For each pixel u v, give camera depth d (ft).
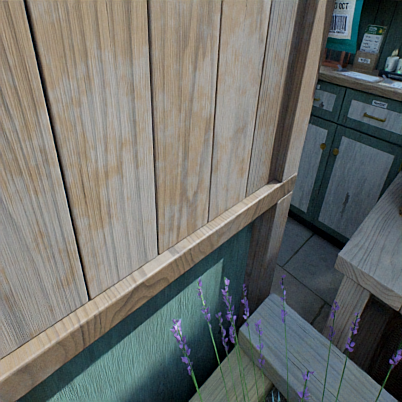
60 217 0.863
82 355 1.334
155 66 0.917
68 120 0.777
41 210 0.812
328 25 1.564
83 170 0.863
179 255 1.311
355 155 5.120
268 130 1.611
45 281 0.905
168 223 1.254
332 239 6.146
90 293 1.065
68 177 0.836
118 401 1.710
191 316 2.013
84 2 0.702
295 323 2.018
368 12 5.581
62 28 0.688
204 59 1.061
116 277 1.136
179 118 1.076
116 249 1.081
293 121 1.688
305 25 1.476
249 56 1.249
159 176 1.109
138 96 0.911
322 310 4.852
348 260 1.951
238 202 1.659
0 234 0.754
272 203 1.890
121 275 1.153
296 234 6.380
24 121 0.700
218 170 1.390
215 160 1.342
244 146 1.485
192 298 1.927
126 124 0.915
